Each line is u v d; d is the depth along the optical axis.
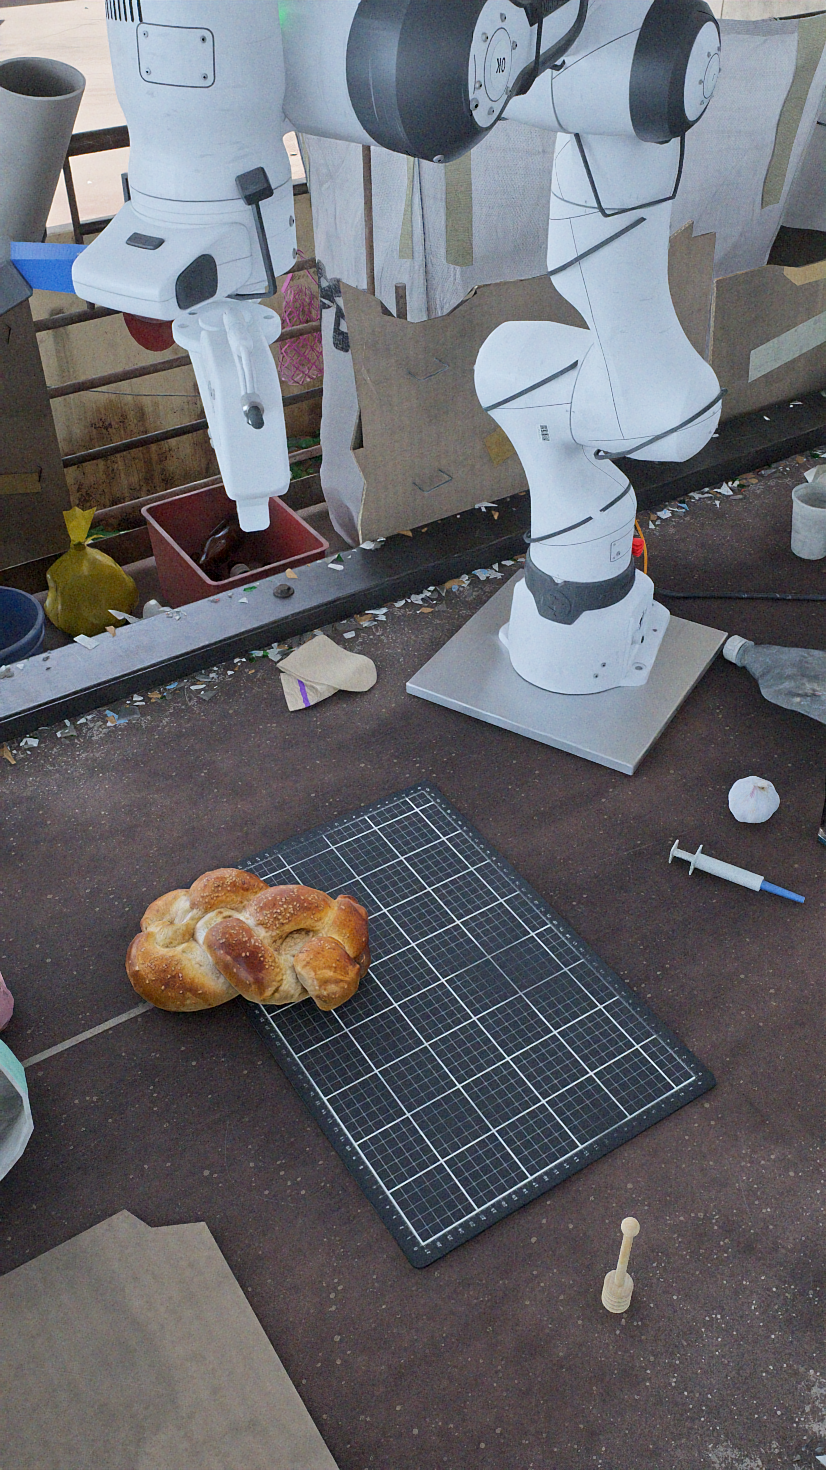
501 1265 0.941
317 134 0.716
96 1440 0.845
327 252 2.702
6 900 1.222
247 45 0.622
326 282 2.778
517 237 2.592
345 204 2.603
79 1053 1.087
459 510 1.711
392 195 2.485
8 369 2.741
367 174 2.277
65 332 5.676
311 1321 0.910
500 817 1.307
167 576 3.006
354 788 1.341
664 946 1.175
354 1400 0.869
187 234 0.663
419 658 1.516
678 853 1.249
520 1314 0.913
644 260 1.145
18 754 1.385
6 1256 0.948
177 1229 0.958
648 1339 0.899
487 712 1.415
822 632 1.553
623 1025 1.103
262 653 1.521
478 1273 0.937
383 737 1.405
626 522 1.333
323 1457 0.835
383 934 1.183
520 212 2.551
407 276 2.560
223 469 0.700
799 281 1.889
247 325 0.737
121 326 5.804
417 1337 0.901
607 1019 1.108
